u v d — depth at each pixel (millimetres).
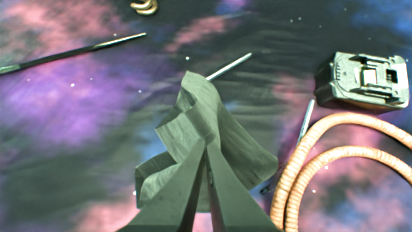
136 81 301
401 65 254
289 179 223
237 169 227
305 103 304
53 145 270
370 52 334
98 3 336
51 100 287
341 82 263
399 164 269
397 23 354
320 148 286
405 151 290
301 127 293
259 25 339
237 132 251
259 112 296
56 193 254
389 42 342
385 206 268
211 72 310
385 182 277
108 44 308
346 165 281
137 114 287
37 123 277
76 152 269
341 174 277
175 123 207
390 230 260
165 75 305
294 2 356
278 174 273
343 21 349
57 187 256
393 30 349
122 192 258
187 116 98
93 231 244
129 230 53
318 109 302
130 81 300
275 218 226
